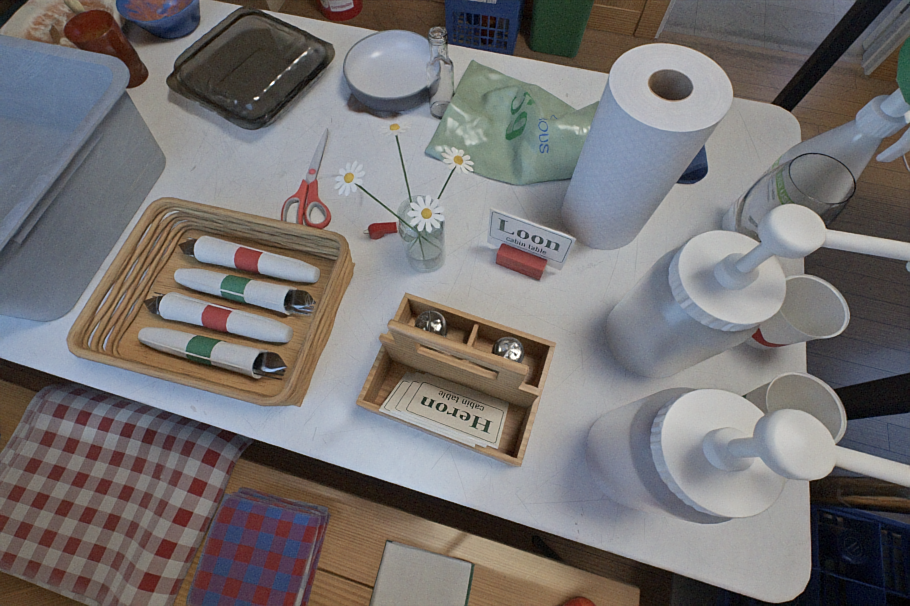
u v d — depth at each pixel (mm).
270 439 517
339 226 632
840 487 546
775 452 246
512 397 485
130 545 717
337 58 770
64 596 728
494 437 458
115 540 731
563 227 626
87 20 815
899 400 542
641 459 453
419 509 1152
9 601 669
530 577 714
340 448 512
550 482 494
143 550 692
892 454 1188
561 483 493
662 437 328
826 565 876
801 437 247
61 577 713
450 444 512
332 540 739
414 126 705
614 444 405
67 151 502
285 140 698
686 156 435
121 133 577
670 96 450
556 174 642
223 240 583
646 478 445
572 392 533
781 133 688
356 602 704
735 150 676
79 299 593
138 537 715
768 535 470
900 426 1216
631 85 420
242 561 676
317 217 639
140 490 760
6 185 666
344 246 539
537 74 747
